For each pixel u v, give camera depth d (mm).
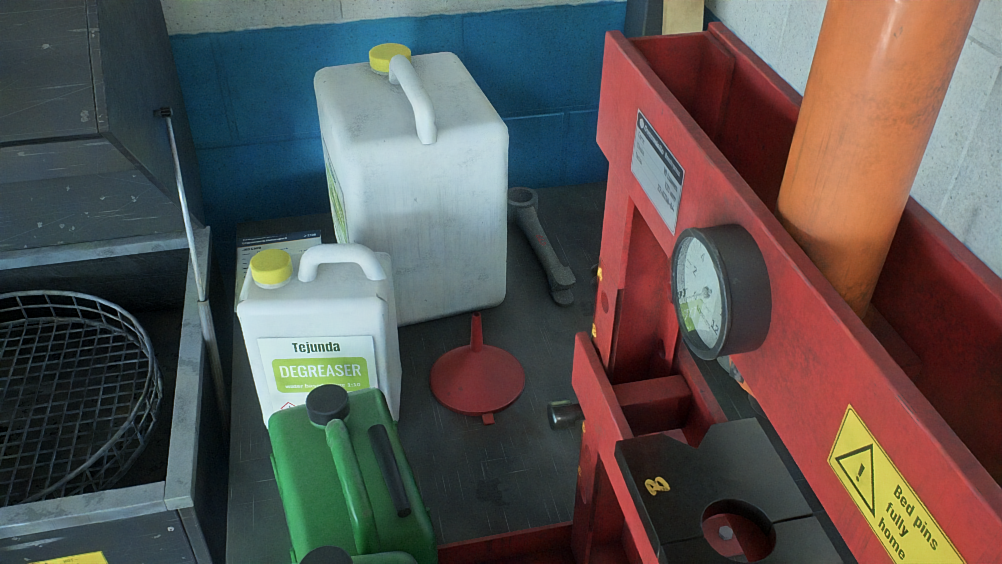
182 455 1115
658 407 787
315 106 1662
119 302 1555
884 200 416
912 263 455
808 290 404
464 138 1188
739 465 681
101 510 1048
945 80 383
